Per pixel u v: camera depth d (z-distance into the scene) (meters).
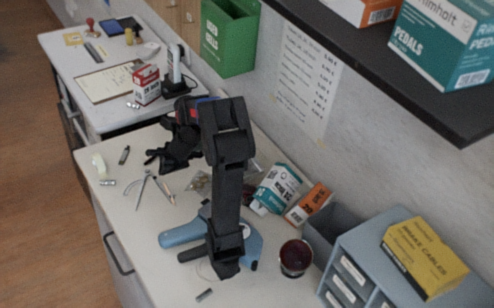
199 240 1.121
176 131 1.155
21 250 2.081
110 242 1.437
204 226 1.107
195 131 1.073
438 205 0.874
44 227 2.178
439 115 0.564
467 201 0.813
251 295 1.028
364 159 1.011
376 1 0.682
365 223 0.901
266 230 1.158
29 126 2.663
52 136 2.619
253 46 1.210
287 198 1.166
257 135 1.341
